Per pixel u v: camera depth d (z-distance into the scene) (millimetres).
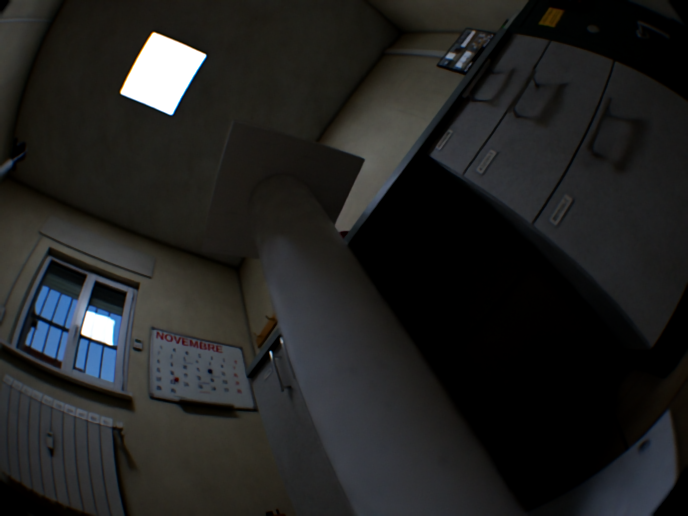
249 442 1488
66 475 381
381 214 842
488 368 903
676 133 173
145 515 590
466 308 1049
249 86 2049
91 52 1149
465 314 1043
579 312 693
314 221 481
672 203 204
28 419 408
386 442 205
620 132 315
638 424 156
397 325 333
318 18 1855
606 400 360
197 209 2515
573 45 439
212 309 2343
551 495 221
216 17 1540
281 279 402
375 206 820
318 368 286
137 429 1037
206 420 1435
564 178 428
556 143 452
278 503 1164
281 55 1977
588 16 361
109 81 1427
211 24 1565
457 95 692
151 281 2065
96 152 1717
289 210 505
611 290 305
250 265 2853
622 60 297
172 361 1625
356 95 2351
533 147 499
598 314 485
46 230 1385
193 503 860
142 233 2379
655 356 205
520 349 832
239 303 2655
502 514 122
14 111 820
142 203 2219
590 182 377
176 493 853
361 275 395
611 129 334
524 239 686
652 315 217
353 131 2168
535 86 509
